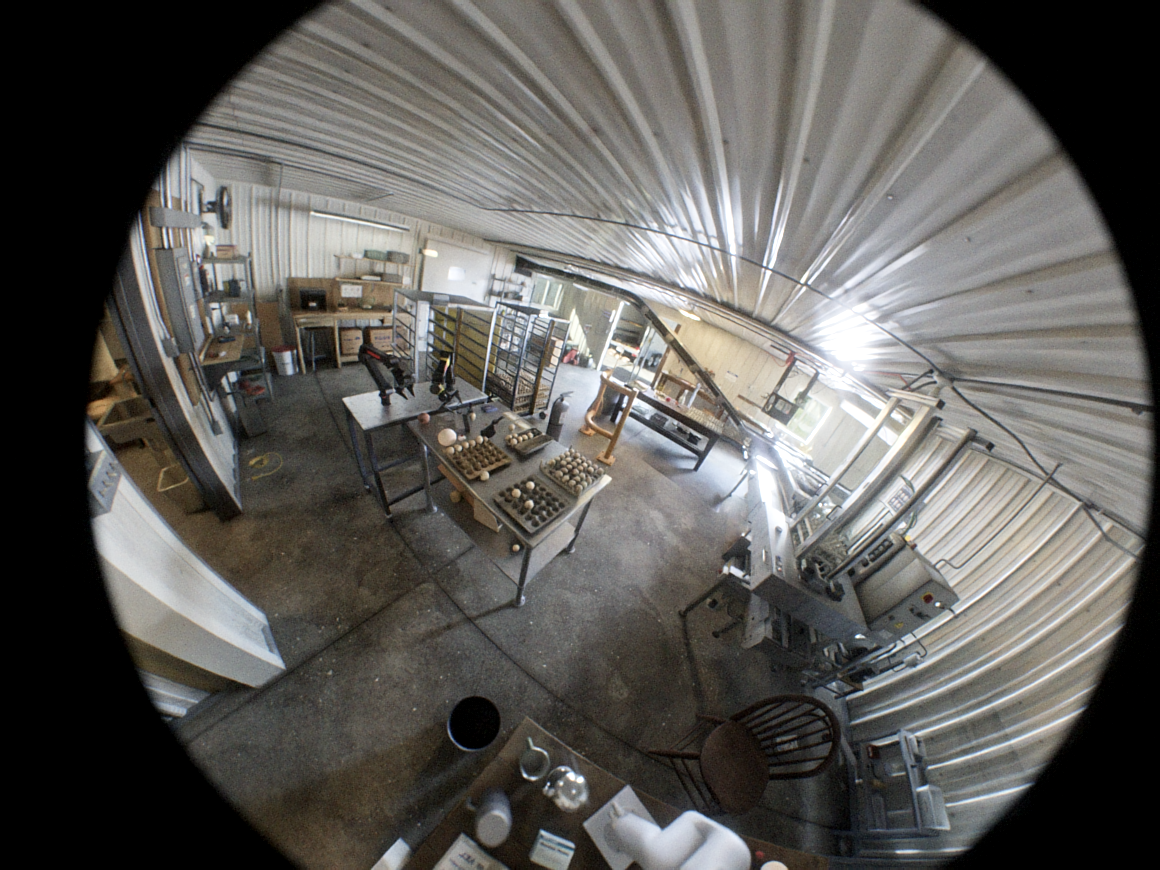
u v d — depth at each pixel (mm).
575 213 1405
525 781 401
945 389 995
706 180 645
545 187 1104
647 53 239
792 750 670
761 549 1408
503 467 1349
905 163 219
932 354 810
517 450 1489
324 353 2654
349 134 518
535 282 5666
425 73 290
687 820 273
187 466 524
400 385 1207
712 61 223
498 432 1600
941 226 286
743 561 1895
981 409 818
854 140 252
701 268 1735
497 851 231
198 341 551
